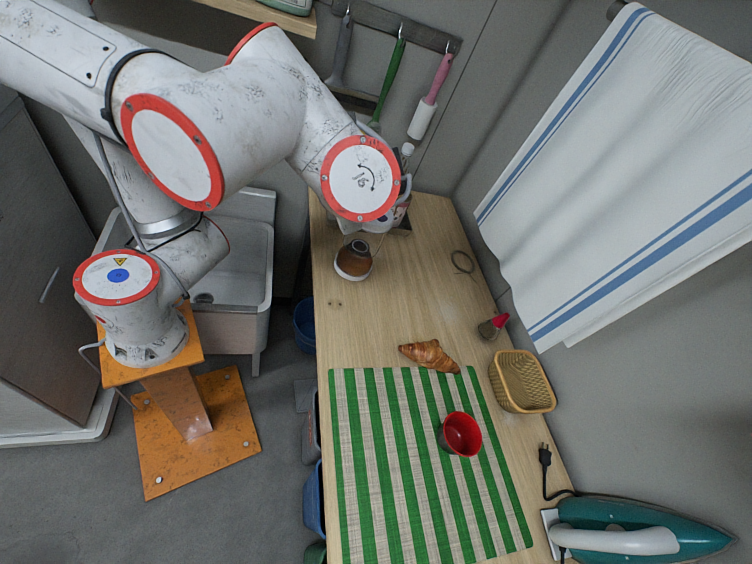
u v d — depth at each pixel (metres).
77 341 1.016
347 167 0.297
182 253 0.585
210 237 0.631
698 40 0.330
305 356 1.581
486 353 0.829
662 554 0.472
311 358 1.585
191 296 1.234
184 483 1.146
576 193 0.448
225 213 1.110
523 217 0.544
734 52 0.489
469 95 0.931
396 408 0.665
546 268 0.491
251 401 1.385
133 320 0.530
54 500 1.028
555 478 0.687
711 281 0.503
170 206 0.549
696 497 0.505
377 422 0.636
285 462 1.293
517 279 0.557
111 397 1.186
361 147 0.294
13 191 0.725
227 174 0.218
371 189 0.306
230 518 1.140
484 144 1.062
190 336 0.702
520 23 0.799
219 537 1.101
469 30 0.797
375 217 0.315
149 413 1.234
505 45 0.836
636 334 0.601
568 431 0.722
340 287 0.805
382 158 0.300
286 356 1.551
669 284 0.362
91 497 1.059
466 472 0.633
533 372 0.789
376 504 0.553
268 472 1.255
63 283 0.928
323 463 0.579
